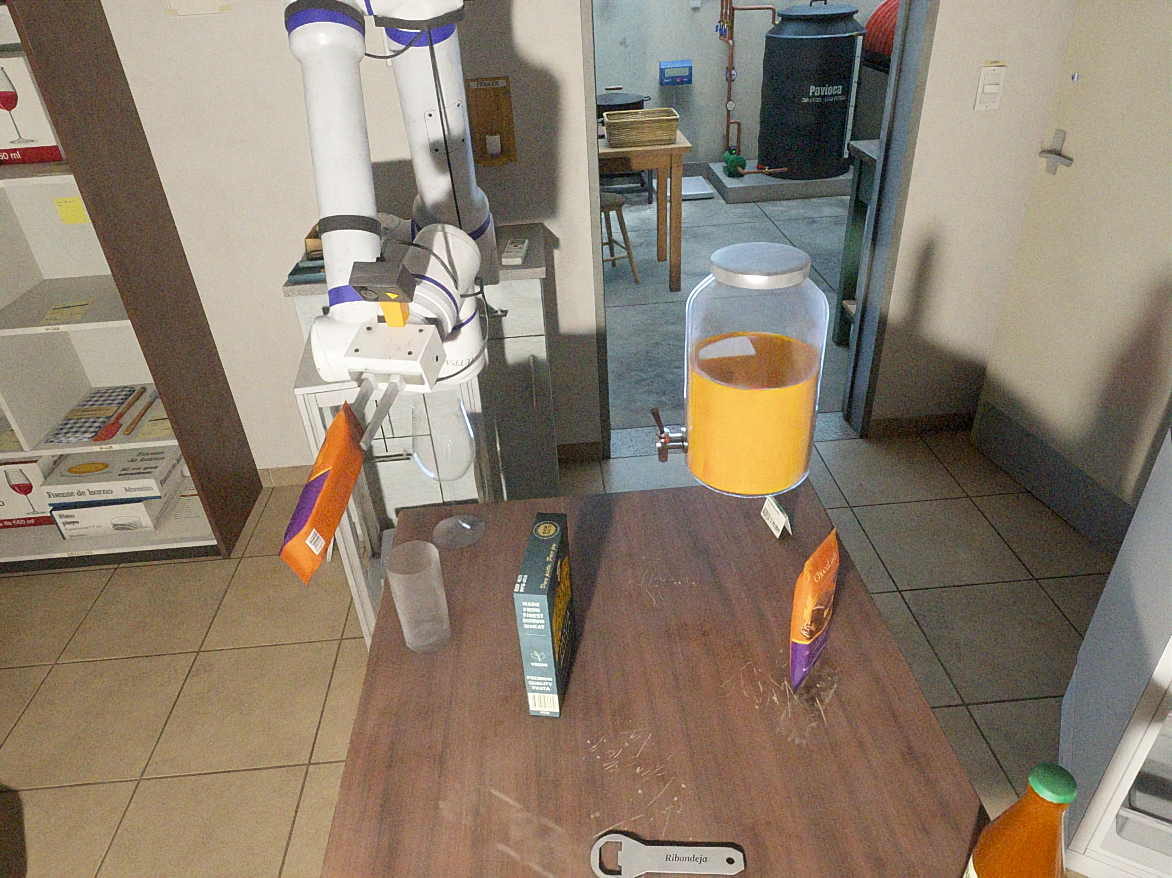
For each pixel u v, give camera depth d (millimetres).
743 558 1113
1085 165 2181
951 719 1891
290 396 2698
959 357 2787
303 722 1986
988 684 1971
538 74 2212
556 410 2795
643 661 964
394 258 1651
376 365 980
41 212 2313
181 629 2287
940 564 2346
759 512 1199
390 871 761
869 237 2677
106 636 2280
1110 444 2252
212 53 2132
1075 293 2286
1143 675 1274
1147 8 1929
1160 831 1467
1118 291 2142
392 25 1235
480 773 846
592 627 1017
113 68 2085
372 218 1177
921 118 2343
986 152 2409
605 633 1007
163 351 2230
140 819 1784
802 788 811
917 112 2334
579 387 2752
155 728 1995
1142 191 2023
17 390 2258
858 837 765
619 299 4198
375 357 975
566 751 863
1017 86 2313
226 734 1968
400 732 896
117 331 2523
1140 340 2100
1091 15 2085
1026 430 2572
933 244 2556
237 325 2549
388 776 849
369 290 956
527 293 2149
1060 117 2237
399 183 2345
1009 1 2191
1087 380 2295
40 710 2063
